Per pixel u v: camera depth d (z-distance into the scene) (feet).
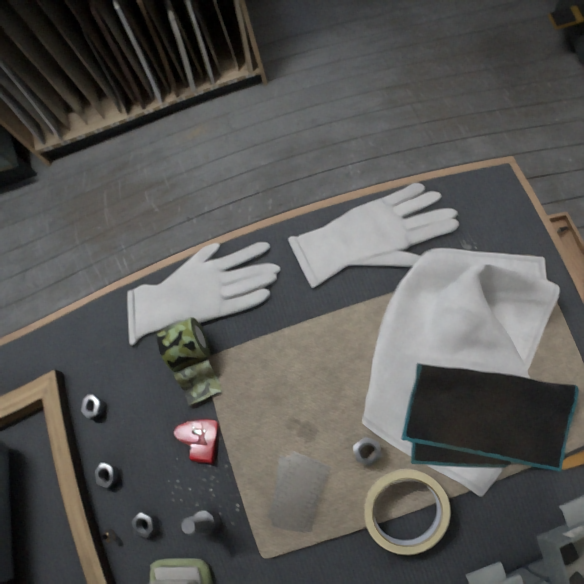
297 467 1.693
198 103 5.443
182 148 5.307
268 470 1.696
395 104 5.390
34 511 1.675
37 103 4.672
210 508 1.686
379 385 1.700
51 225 5.152
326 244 1.819
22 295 4.989
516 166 1.929
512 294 1.729
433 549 1.663
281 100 5.419
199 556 1.656
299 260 1.815
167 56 4.949
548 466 1.691
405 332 1.740
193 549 1.661
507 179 1.910
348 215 1.846
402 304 1.733
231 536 1.670
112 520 1.674
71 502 1.620
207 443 1.698
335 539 1.670
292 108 5.389
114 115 5.113
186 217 5.116
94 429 1.733
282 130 5.323
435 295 1.793
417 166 5.206
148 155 5.302
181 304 1.778
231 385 1.746
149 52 4.600
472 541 1.667
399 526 1.677
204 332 1.795
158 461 1.714
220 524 1.677
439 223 1.848
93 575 1.574
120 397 1.755
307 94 5.433
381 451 1.706
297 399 1.737
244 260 1.822
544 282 1.687
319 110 5.377
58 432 1.665
